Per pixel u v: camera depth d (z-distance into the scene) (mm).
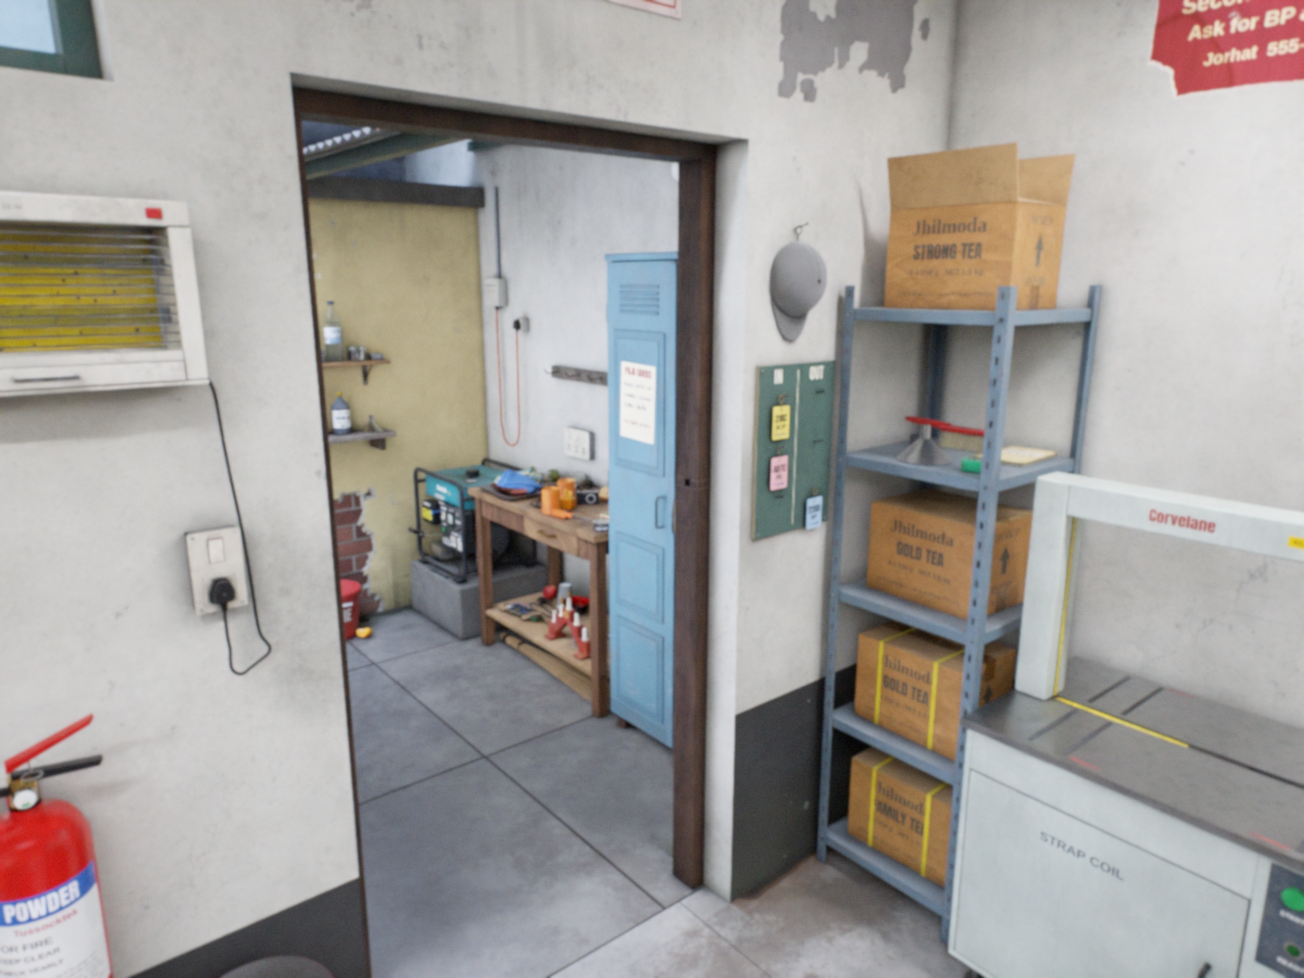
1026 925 2066
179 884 1548
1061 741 1997
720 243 2203
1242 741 2003
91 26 1329
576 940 2416
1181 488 2216
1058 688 2224
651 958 2352
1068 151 2311
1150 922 1838
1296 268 1971
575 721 3607
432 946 2396
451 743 3435
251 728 1578
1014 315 2029
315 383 1540
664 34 1875
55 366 1287
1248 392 2075
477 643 4379
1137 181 2194
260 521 1523
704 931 2449
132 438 1378
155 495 1413
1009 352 2044
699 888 2623
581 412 4237
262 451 1504
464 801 3055
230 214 1409
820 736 2700
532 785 3151
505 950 2381
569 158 4017
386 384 4574
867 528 2663
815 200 2262
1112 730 2047
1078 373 2371
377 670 4077
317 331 1634
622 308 3111
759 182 2126
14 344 1256
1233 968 1726
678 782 2586
